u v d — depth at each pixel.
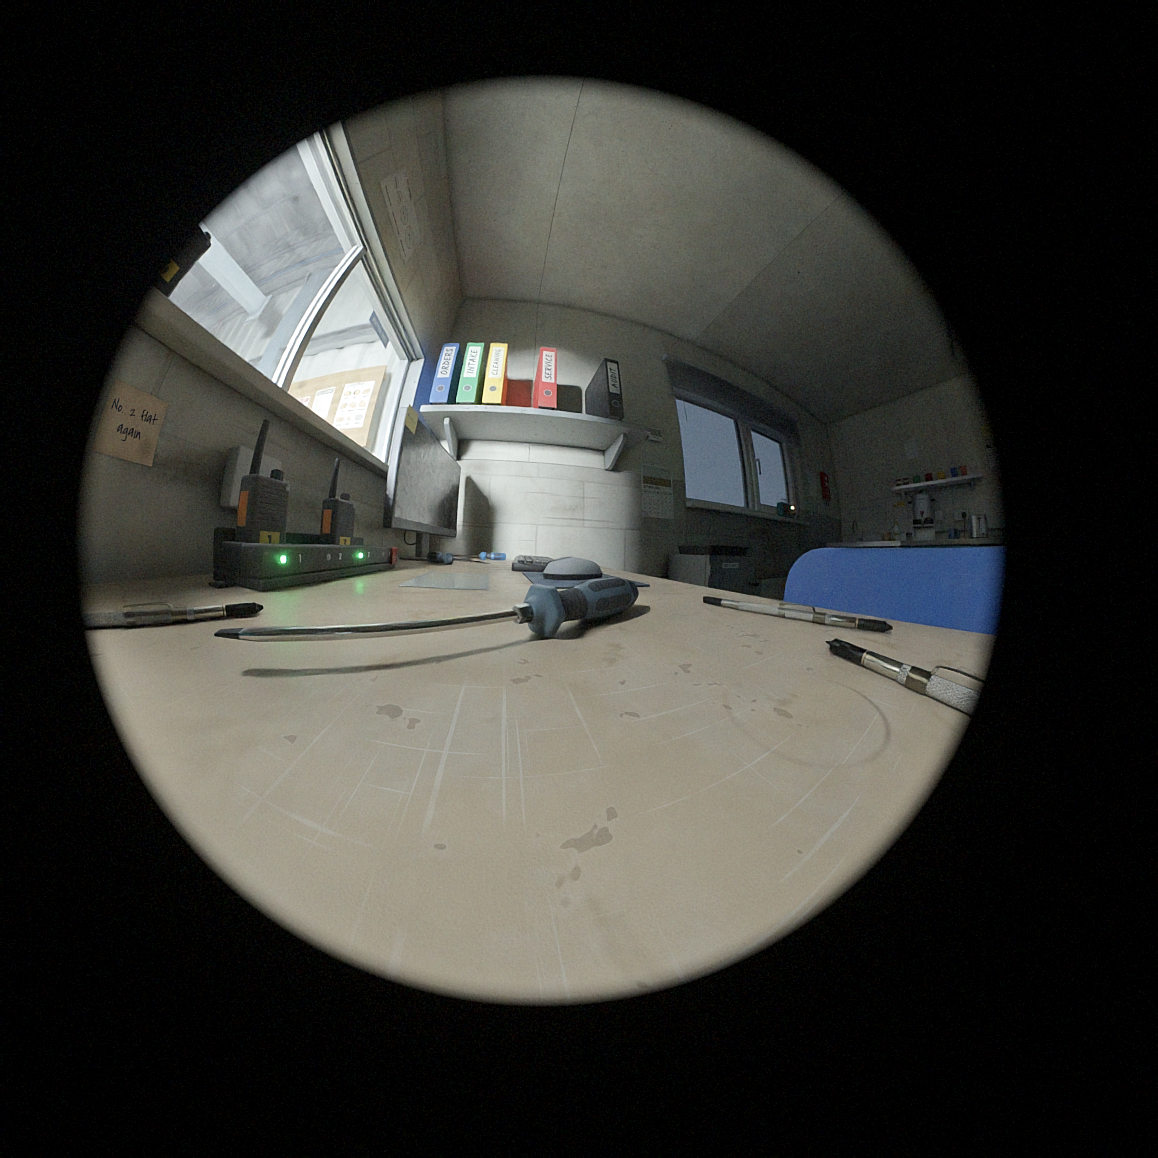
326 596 0.171
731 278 0.692
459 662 0.097
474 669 0.093
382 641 0.106
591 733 0.056
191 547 0.121
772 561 1.352
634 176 0.308
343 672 0.070
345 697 0.056
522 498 1.116
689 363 1.228
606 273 0.900
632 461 1.199
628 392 1.214
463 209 0.502
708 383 1.276
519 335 1.138
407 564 0.544
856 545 1.142
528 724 0.060
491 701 0.071
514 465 1.115
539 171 0.335
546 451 1.138
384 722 0.051
